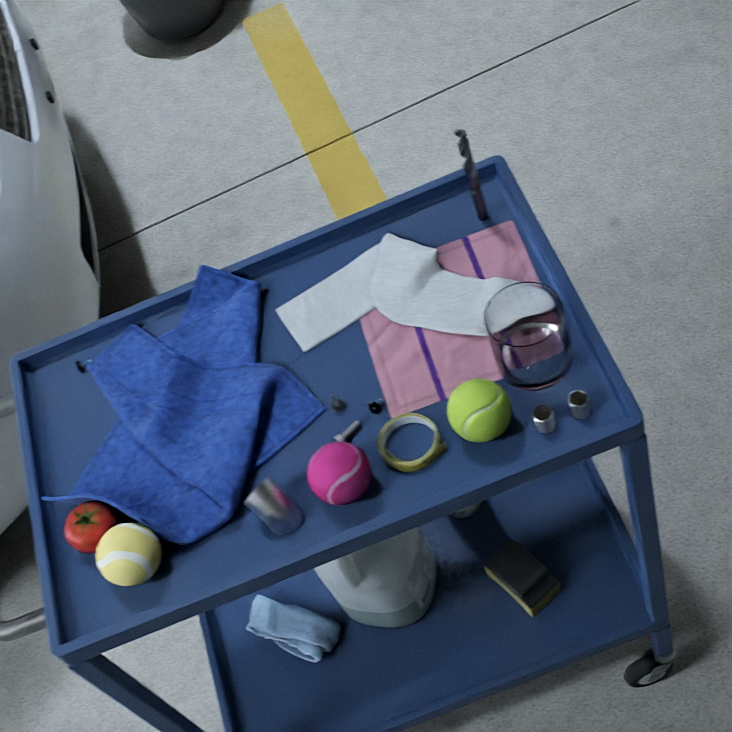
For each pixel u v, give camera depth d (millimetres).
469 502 1204
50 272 1971
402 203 1424
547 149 2500
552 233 2377
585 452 1192
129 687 1324
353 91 2754
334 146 2673
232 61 2926
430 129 2622
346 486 1194
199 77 2927
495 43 2715
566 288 1288
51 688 2124
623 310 2235
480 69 2682
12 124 2040
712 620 1879
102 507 1273
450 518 1828
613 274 2285
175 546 1269
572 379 1250
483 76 2667
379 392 1306
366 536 1198
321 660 1758
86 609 1256
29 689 2135
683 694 1829
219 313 1418
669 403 2104
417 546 1667
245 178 2693
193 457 1305
